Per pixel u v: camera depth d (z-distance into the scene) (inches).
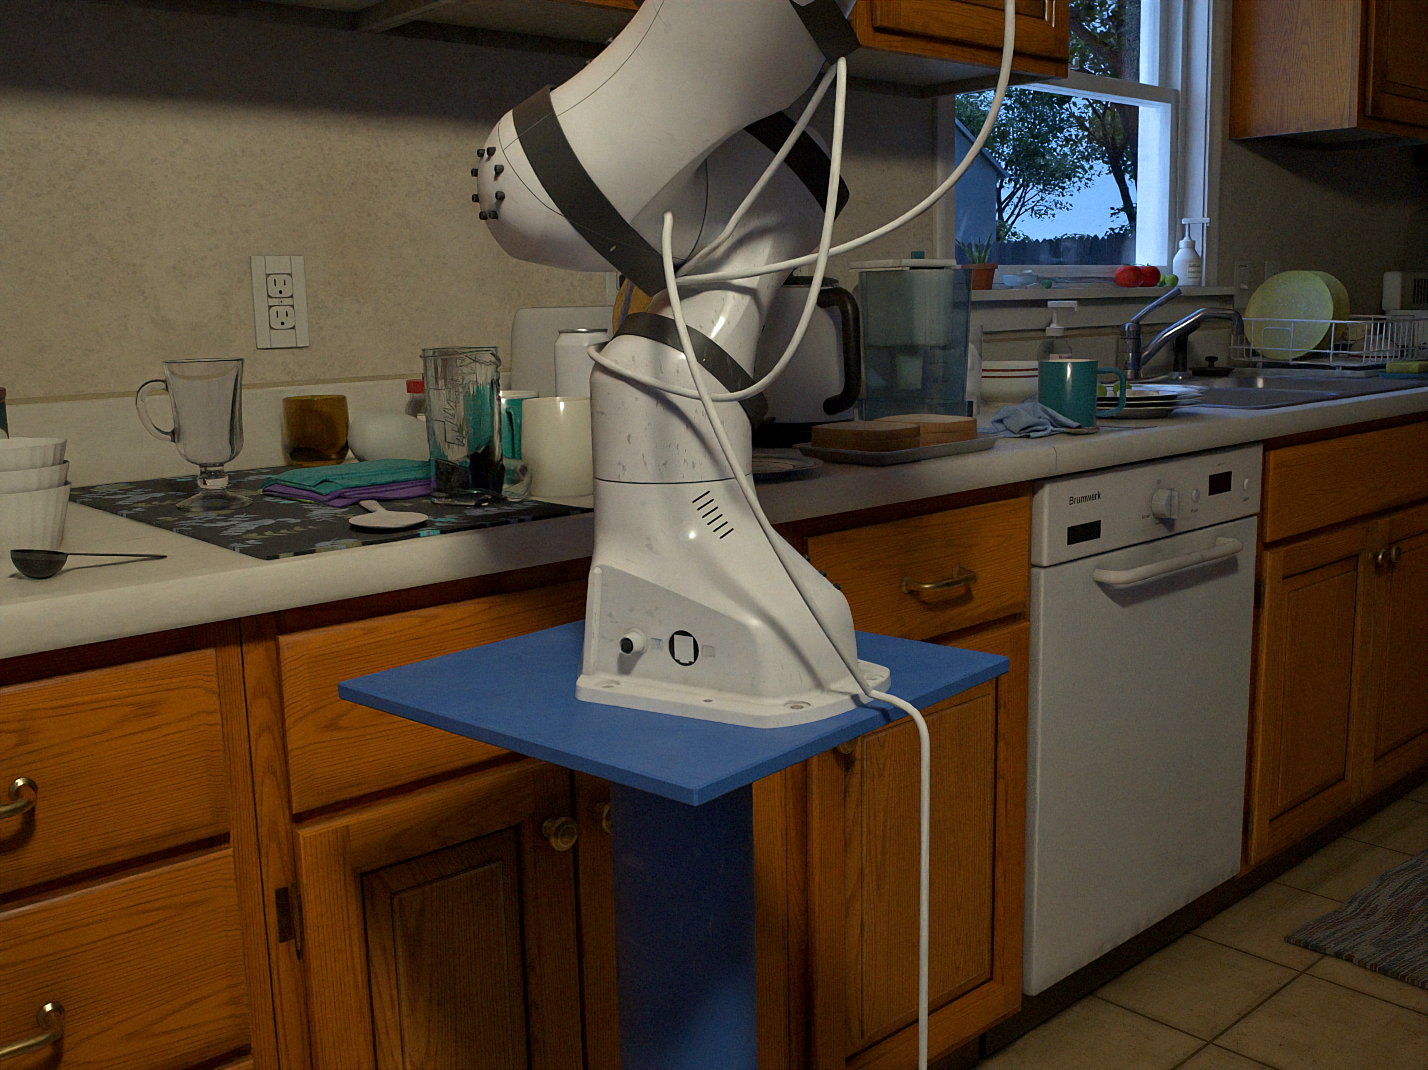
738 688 34.13
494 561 47.49
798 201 35.93
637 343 35.43
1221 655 85.29
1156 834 82.34
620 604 35.70
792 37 30.31
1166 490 77.20
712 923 37.65
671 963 37.70
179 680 41.09
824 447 64.88
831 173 31.15
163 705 40.84
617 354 35.55
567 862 51.89
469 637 47.85
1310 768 95.59
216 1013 43.02
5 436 50.92
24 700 38.27
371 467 56.99
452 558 46.35
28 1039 37.82
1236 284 130.12
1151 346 111.24
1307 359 124.46
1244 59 124.45
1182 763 83.50
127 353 62.87
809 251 37.50
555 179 32.37
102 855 40.21
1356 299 148.70
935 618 65.20
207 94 63.95
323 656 44.19
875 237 33.37
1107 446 72.37
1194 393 86.49
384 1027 47.66
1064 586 72.65
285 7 65.72
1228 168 127.22
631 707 34.78
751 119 32.03
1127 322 111.58
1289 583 90.71
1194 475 80.24
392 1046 47.87
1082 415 76.60
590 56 77.89
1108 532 74.66
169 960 41.80
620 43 32.37
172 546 45.70
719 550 35.00
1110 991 86.22
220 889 42.68
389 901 47.05
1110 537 74.85
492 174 33.14
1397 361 122.98
